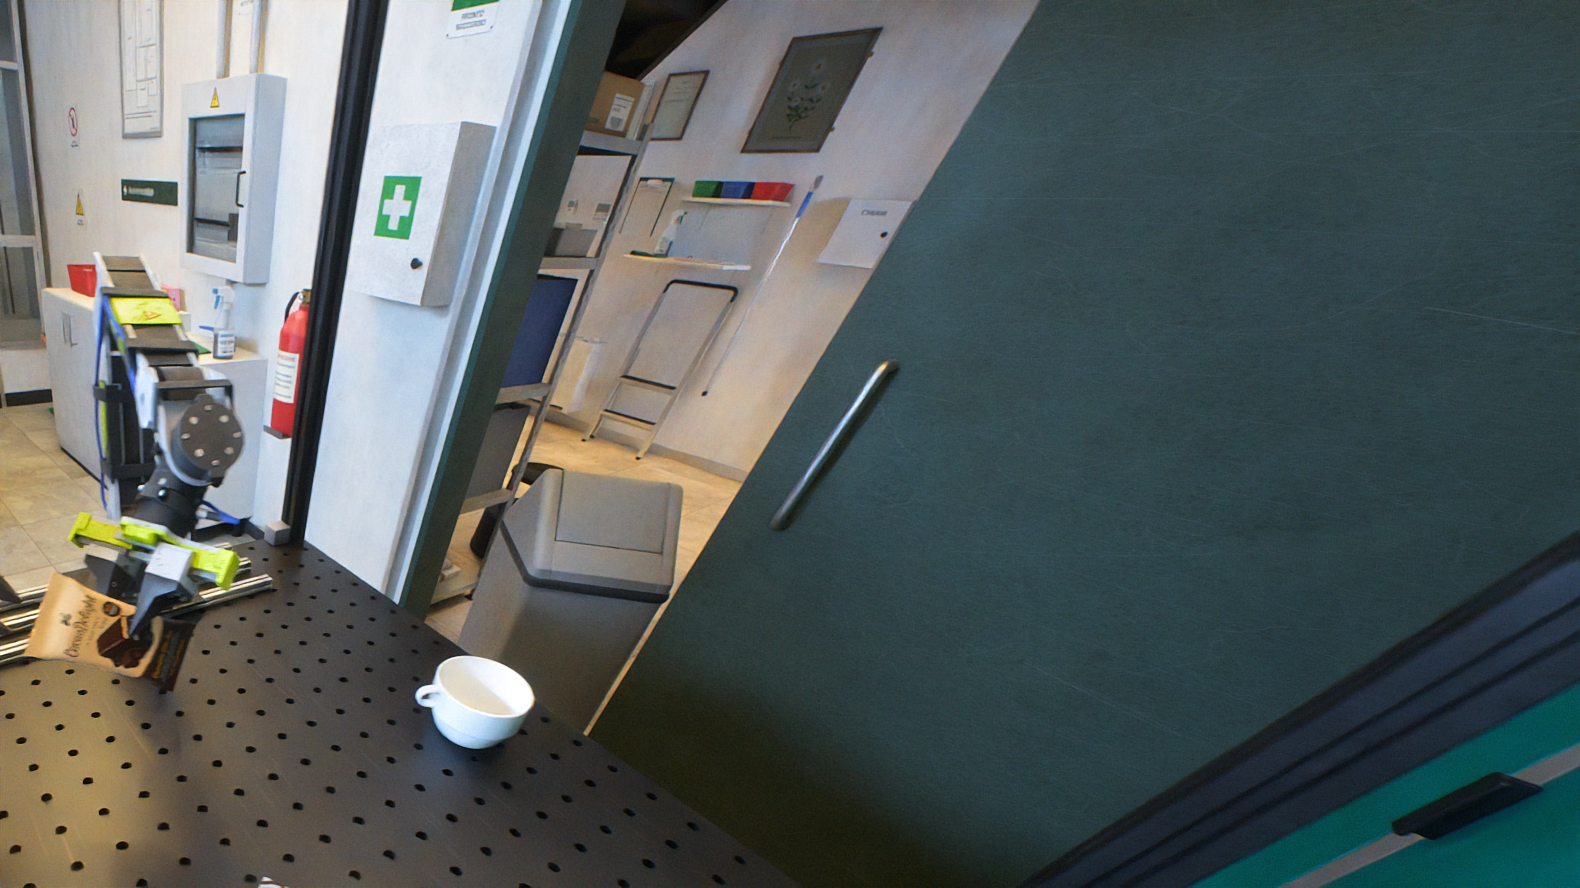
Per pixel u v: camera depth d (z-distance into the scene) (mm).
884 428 1069
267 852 644
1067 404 906
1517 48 622
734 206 3721
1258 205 751
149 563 559
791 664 1279
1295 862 710
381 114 1771
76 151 3393
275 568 1139
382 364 2029
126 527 566
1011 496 974
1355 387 734
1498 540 693
